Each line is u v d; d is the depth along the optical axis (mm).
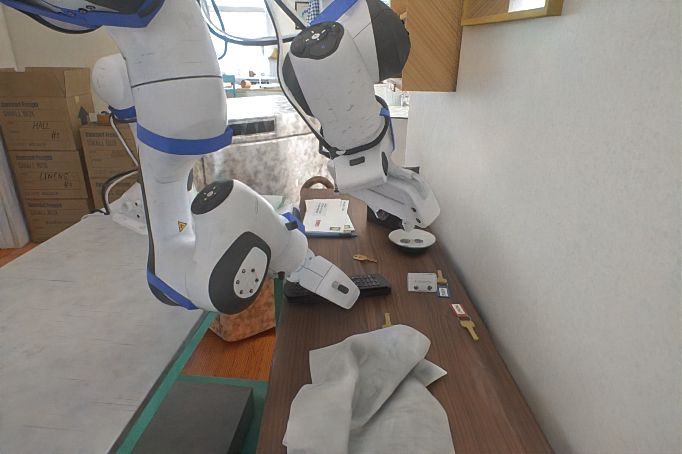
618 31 462
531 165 657
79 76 2687
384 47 601
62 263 889
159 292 642
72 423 520
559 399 576
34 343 655
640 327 428
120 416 531
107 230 1046
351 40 528
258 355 1907
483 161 859
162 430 1222
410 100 1612
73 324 700
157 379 592
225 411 1288
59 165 2721
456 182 1037
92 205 2872
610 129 475
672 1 390
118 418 528
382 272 919
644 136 424
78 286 808
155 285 638
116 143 2663
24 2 495
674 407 386
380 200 674
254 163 1711
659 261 404
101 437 503
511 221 728
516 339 707
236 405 1310
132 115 926
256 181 1741
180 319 717
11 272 852
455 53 1013
